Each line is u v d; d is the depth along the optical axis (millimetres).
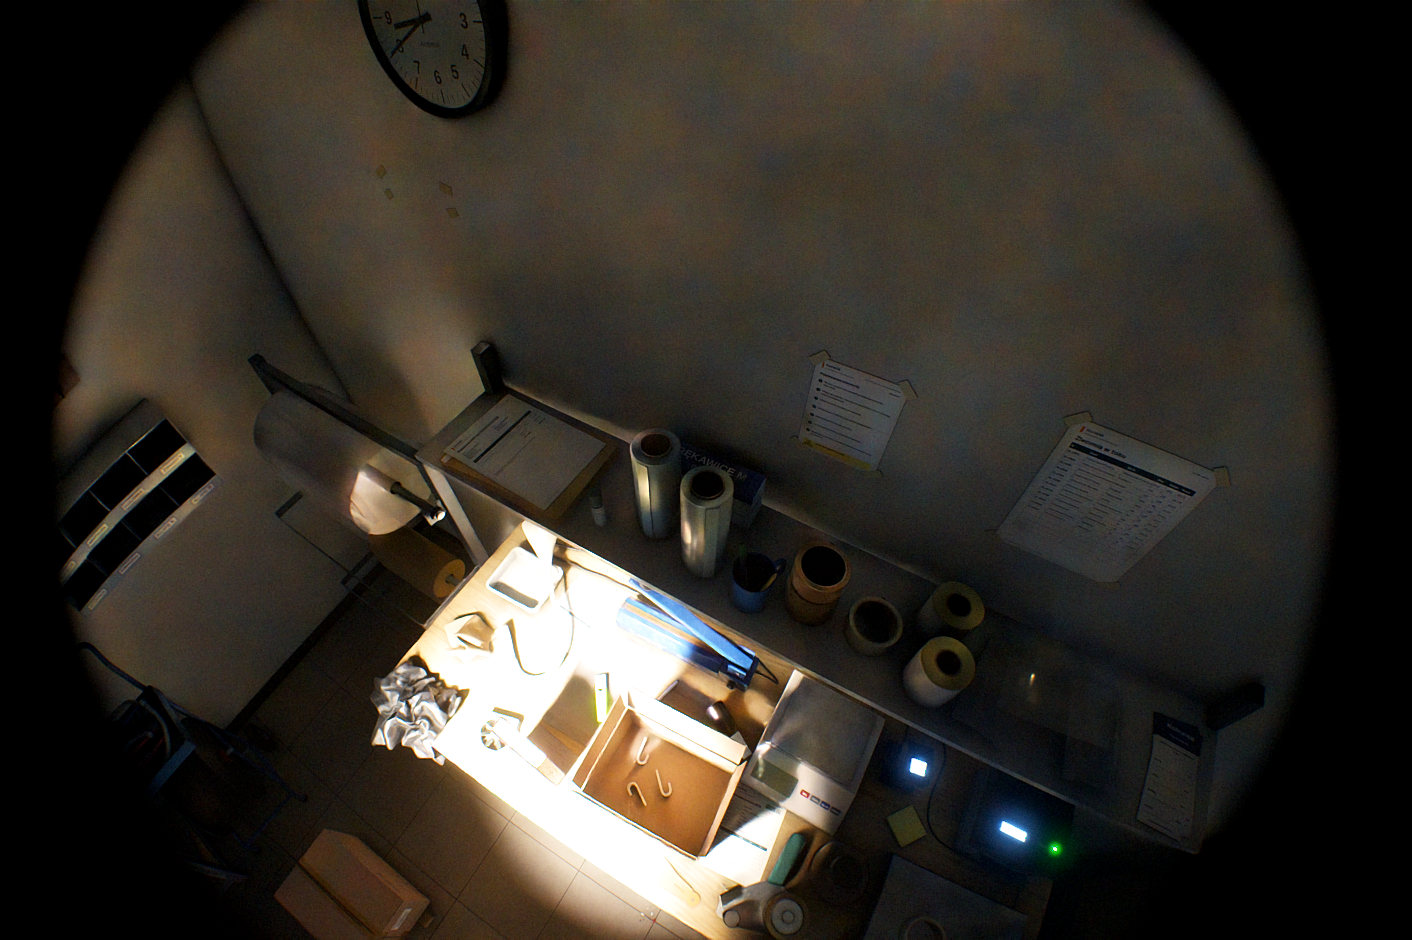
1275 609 726
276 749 2169
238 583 1999
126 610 1599
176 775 1598
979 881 1233
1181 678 931
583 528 1158
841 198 685
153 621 1709
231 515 1881
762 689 1533
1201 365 586
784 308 844
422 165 1020
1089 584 904
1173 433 658
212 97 1208
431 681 1503
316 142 1130
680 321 972
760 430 1064
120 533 1514
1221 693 899
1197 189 476
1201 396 608
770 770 1348
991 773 1286
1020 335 686
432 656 1569
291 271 1650
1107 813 823
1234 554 714
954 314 714
